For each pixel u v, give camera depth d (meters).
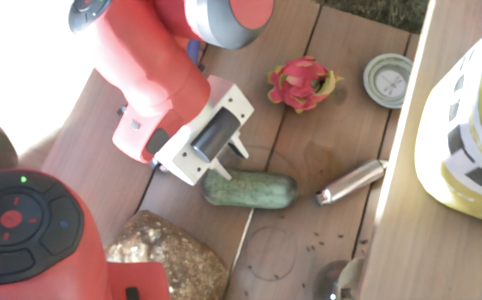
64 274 0.306
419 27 1.190
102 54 0.565
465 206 0.505
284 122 0.874
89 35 0.553
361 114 0.886
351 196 0.836
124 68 0.577
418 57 0.597
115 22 0.550
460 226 0.529
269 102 0.886
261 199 0.783
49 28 1.080
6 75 1.040
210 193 0.781
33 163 0.981
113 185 0.824
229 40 0.571
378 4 1.207
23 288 0.291
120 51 0.564
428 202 0.536
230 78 0.898
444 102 0.491
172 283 0.698
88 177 0.827
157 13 0.611
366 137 0.872
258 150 0.855
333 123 0.878
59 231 0.309
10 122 1.007
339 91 0.899
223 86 0.702
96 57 0.571
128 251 0.717
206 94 0.652
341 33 0.939
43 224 0.308
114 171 0.832
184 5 0.573
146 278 0.444
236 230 0.809
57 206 0.317
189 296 0.704
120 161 0.838
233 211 0.819
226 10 0.547
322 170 0.847
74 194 0.332
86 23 0.550
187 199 0.822
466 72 0.454
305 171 0.846
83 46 0.567
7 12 1.088
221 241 0.802
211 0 0.544
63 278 0.307
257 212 0.820
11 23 1.080
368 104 0.893
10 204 0.310
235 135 0.732
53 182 0.329
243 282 0.783
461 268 0.515
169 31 0.620
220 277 0.738
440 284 0.509
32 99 1.025
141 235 0.732
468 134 0.420
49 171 0.828
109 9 0.545
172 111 0.623
